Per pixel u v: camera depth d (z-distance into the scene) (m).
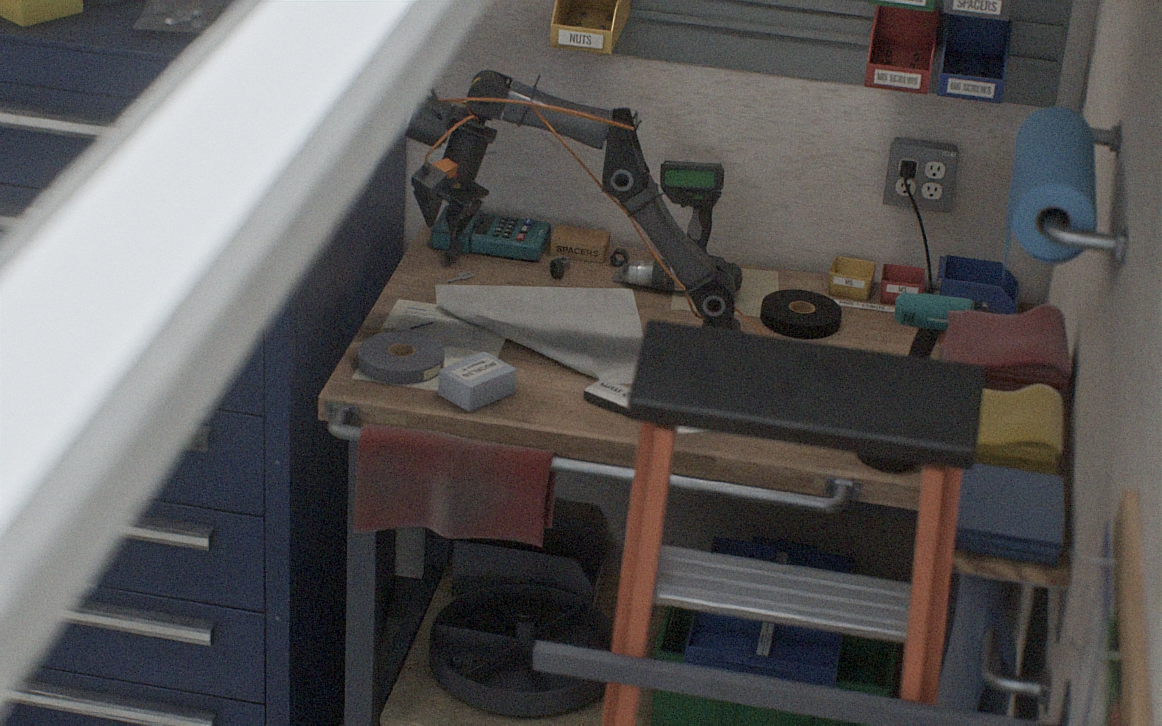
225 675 3.893
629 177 3.638
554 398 3.664
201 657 3.885
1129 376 2.451
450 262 4.079
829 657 3.949
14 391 0.960
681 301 3.997
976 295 3.969
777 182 4.088
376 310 3.896
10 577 0.847
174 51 3.393
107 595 3.862
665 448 2.530
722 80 4.019
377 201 4.007
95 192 1.140
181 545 3.750
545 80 4.082
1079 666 2.284
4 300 1.032
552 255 4.123
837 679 3.901
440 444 3.535
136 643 3.898
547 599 4.271
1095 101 3.542
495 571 4.307
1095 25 3.792
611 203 4.168
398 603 4.664
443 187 3.680
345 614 4.222
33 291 1.041
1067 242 2.713
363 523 3.604
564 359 3.751
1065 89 3.910
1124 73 3.077
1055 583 2.801
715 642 3.967
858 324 3.963
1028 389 3.075
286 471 3.676
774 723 3.967
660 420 2.501
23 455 0.915
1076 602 2.682
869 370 2.509
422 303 3.929
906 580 4.415
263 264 1.106
